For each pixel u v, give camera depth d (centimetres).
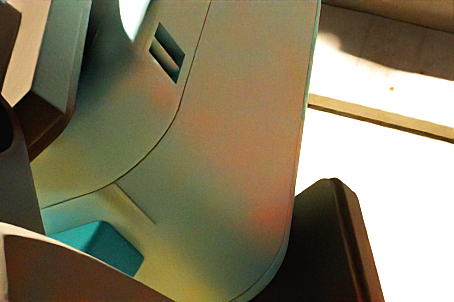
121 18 11.2
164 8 11.9
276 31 15.5
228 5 13.9
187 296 13.2
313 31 17.3
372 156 50.9
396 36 53.8
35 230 7.8
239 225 12.7
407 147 51.4
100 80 10.5
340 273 13.5
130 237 12.1
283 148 14.5
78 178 11.1
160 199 11.7
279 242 13.5
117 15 11.2
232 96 13.2
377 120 52.4
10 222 7.5
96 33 11.1
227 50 13.4
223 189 12.4
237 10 14.2
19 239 5.4
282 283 14.4
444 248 47.6
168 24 11.9
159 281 13.0
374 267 13.9
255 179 13.2
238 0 14.3
